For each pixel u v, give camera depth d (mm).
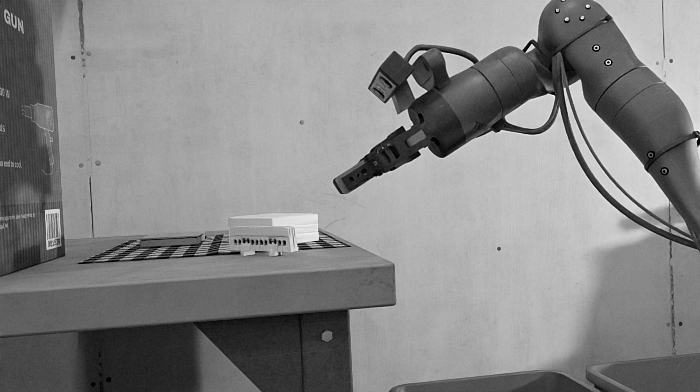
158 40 1175
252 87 1208
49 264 705
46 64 762
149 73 1173
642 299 1364
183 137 1186
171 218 1184
